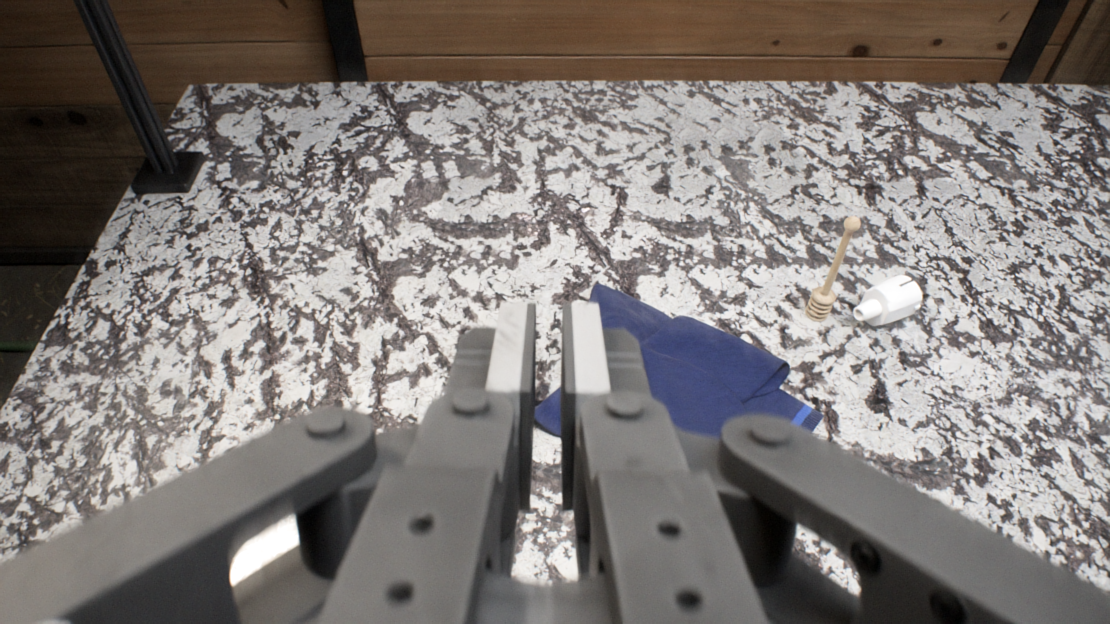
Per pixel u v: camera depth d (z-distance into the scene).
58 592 0.068
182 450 0.557
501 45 1.273
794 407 0.580
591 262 0.693
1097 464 0.548
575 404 0.108
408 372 0.607
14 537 0.509
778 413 0.577
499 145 0.817
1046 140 0.827
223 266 0.690
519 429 0.108
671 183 0.772
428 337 0.632
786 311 0.652
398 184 0.771
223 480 0.084
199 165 0.784
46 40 1.343
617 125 0.842
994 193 0.763
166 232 0.722
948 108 0.869
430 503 0.073
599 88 0.895
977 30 1.248
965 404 0.585
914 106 0.871
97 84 1.414
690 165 0.792
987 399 0.588
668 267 0.689
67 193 1.617
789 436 0.093
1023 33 1.251
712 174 0.782
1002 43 1.265
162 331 0.637
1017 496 0.530
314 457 0.089
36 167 1.563
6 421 0.574
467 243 0.711
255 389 0.595
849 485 0.085
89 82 1.410
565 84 0.901
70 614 0.066
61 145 1.520
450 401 0.102
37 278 1.755
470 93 0.887
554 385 0.598
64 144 1.518
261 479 0.085
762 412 0.577
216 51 1.365
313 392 0.594
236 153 0.808
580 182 0.773
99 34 0.653
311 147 0.815
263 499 0.081
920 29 1.248
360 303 0.658
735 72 1.311
